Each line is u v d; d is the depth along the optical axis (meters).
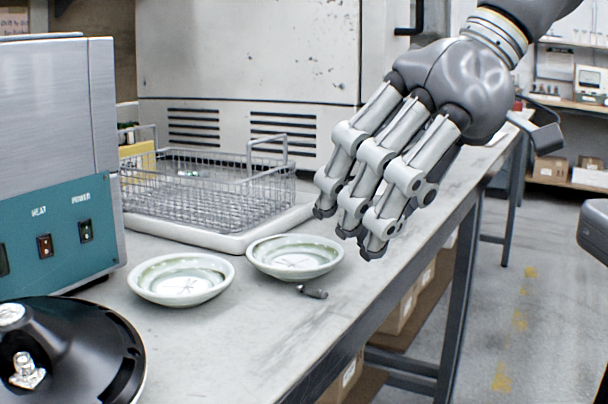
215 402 0.304
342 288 0.465
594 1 3.587
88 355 0.273
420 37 1.177
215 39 0.867
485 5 0.387
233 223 0.602
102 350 0.283
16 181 0.354
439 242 0.640
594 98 3.357
